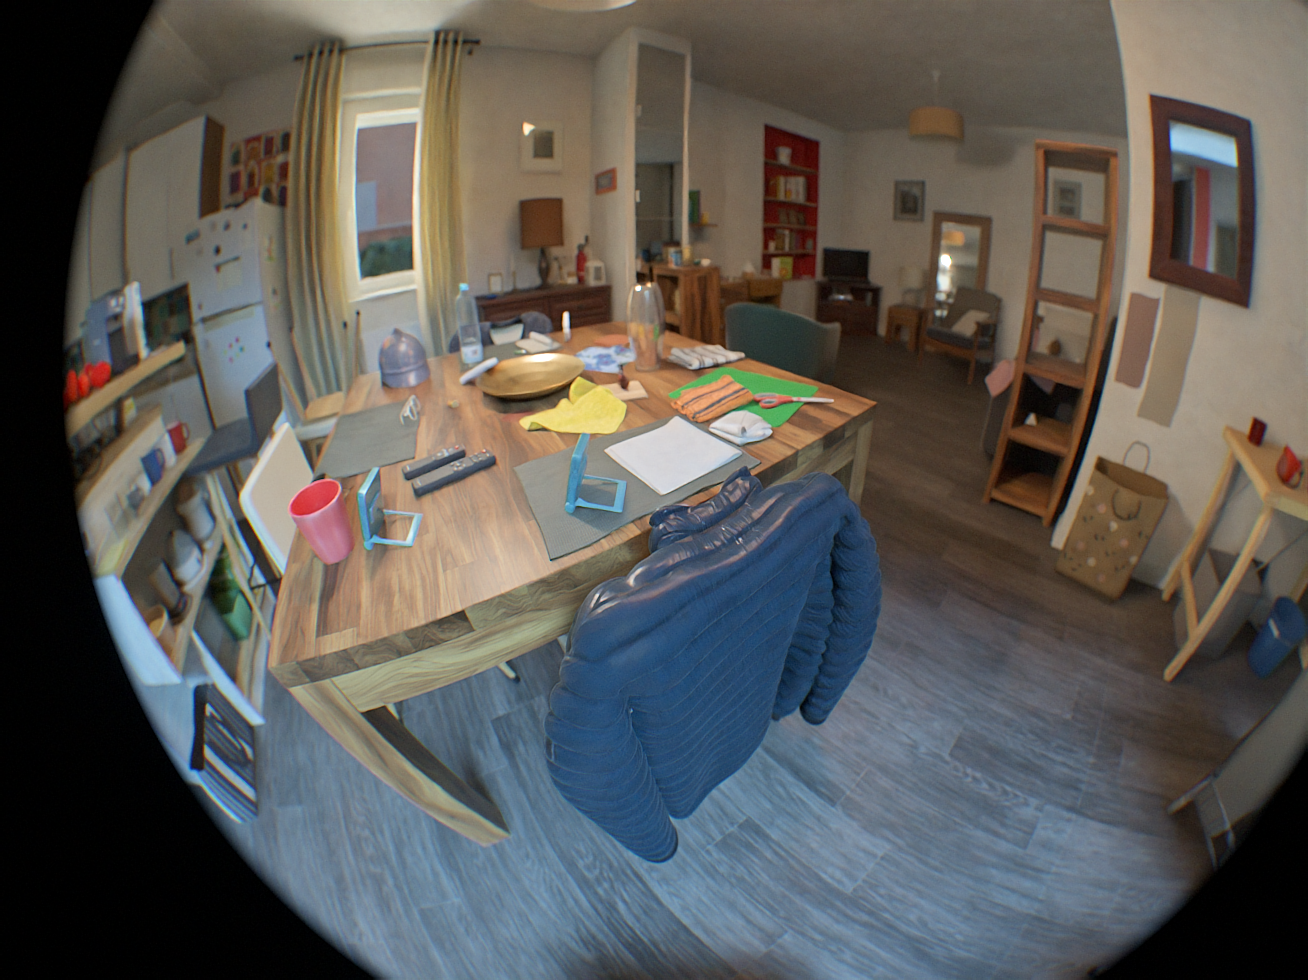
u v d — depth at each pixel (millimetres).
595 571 512
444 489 595
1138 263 974
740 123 3652
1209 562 637
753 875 450
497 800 523
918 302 4627
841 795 637
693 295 2519
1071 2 1046
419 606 356
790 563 504
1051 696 739
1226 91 438
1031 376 1745
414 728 615
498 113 2166
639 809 336
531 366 1173
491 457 686
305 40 868
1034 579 1223
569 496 575
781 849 513
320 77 1067
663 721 362
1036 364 1505
